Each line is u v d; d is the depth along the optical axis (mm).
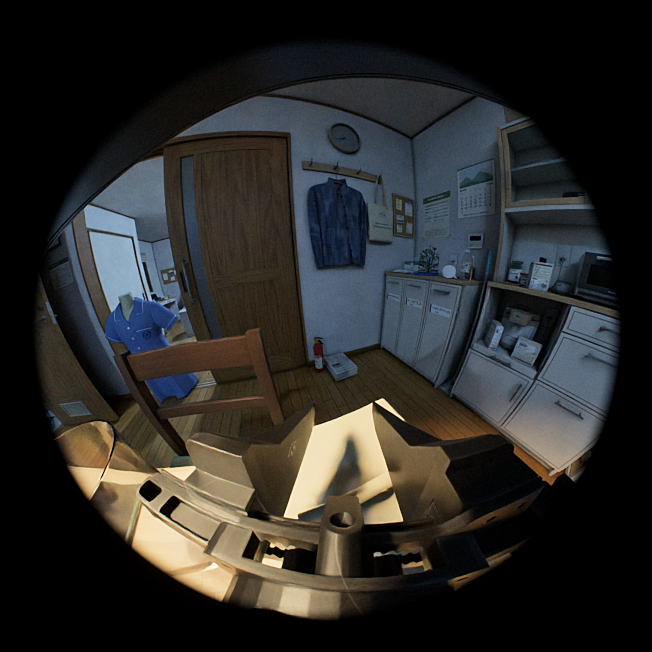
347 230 1068
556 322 452
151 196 1187
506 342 617
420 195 1141
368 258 1285
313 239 1011
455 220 936
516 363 510
